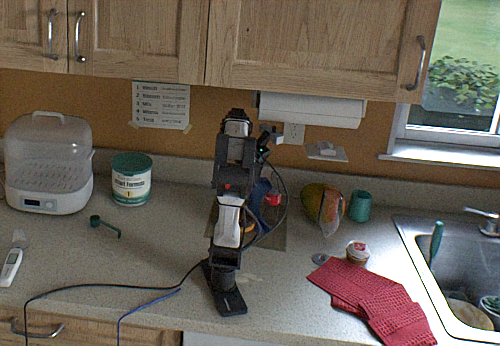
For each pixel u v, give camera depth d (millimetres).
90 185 1667
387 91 1315
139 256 1434
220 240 1263
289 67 1331
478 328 1454
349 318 1252
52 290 1286
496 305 1464
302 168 1761
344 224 1626
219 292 1299
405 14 1257
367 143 1703
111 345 1327
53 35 1389
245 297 1302
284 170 1750
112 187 1688
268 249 1490
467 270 1606
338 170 1745
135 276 1357
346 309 1269
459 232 1610
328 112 1420
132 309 1247
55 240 1483
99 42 1386
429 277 1403
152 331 1304
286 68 1332
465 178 1694
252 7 1298
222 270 1289
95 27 1370
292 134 1720
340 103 1417
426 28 1255
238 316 1241
